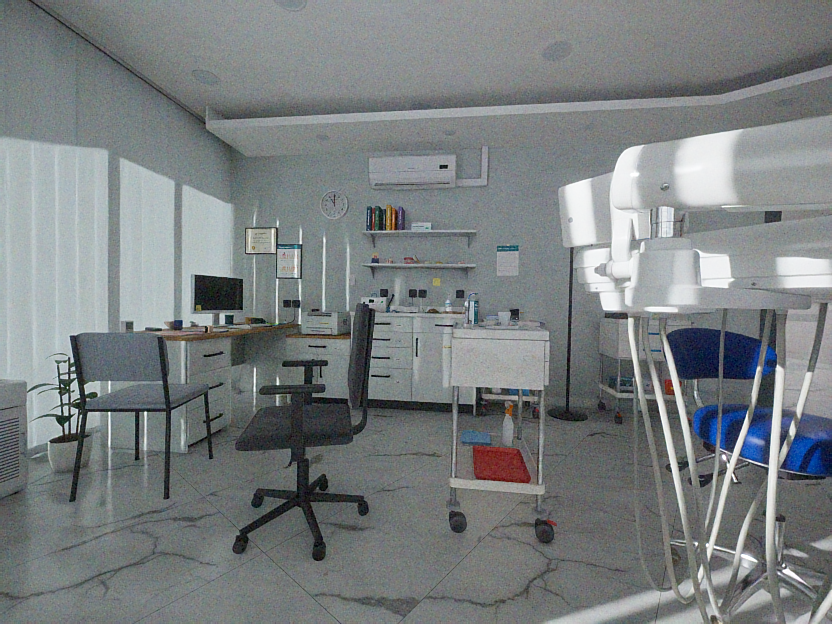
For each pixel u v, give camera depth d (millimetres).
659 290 464
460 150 3594
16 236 2050
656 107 2778
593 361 3473
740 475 2121
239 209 3909
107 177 2560
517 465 1703
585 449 2463
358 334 1450
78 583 1231
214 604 1157
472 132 3239
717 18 2162
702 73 2672
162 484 1895
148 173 2896
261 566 1325
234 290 3371
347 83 2876
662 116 2907
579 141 3377
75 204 2350
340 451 2354
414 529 1558
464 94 2997
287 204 3838
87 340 1712
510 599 1198
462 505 1751
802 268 500
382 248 3716
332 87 2933
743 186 409
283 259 3835
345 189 3753
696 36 2309
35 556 1355
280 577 1274
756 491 1938
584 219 726
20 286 2073
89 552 1381
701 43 2369
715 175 425
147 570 1295
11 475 1745
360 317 1450
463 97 3040
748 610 1172
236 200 3912
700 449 2500
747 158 403
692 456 674
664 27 2240
